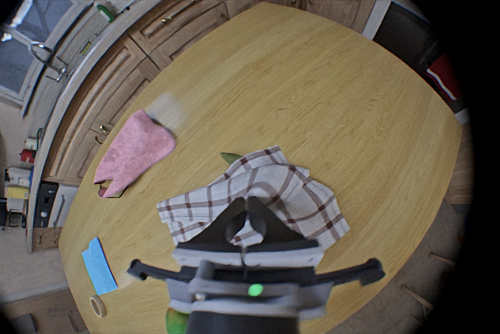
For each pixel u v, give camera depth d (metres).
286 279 0.055
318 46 0.219
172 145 0.287
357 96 0.176
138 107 0.377
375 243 0.127
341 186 0.169
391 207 0.127
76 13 0.303
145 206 0.288
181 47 0.509
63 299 1.308
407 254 0.093
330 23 0.214
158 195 0.280
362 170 0.159
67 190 0.610
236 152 0.240
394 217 0.121
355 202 0.156
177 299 0.059
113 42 0.314
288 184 0.151
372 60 0.165
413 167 0.115
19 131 0.468
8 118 0.355
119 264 0.290
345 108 0.183
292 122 0.215
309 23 0.237
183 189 0.262
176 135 0.294
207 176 0.250
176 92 0.327
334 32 0.207
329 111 0.194
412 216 0.104
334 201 0.150
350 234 0.149
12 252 0.414
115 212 0.325
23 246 0.543
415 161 0.114
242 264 0.063
